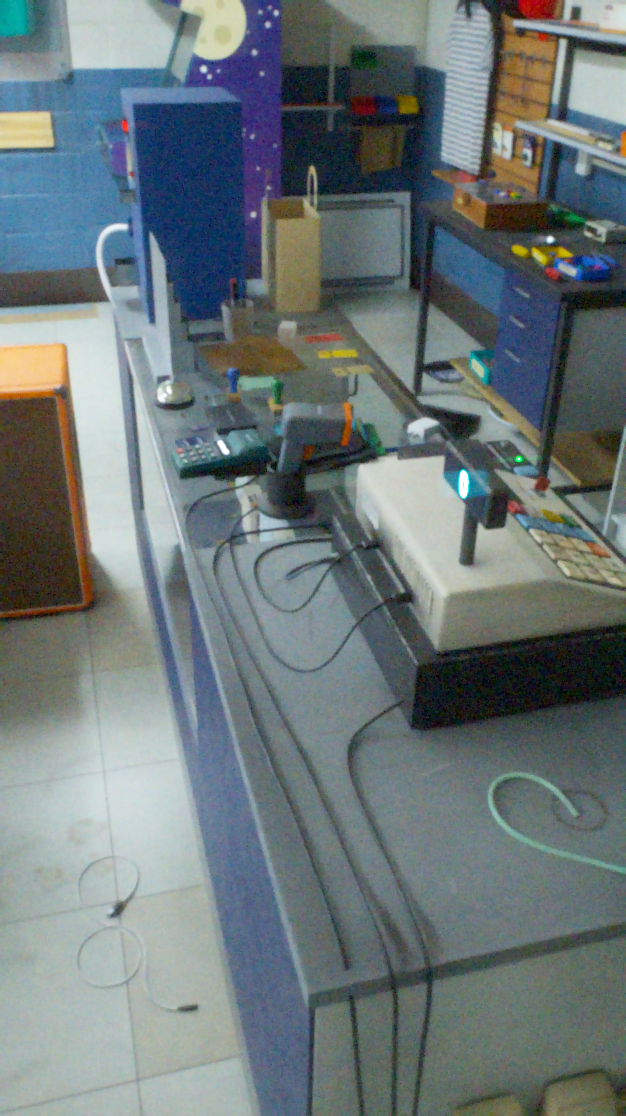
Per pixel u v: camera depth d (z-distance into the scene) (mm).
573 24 3556
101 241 4197
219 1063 1771
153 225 2298
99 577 3127
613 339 3166
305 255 2438
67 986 1897
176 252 2345
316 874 978
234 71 4470
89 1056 1778
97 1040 1804
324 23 5078
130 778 2374
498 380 3548
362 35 5153
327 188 5529
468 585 1094
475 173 4799
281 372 2137
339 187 5543
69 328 5157
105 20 4819
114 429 4088
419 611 1167
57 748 2458
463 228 3641
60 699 2618
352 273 5741
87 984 1901
